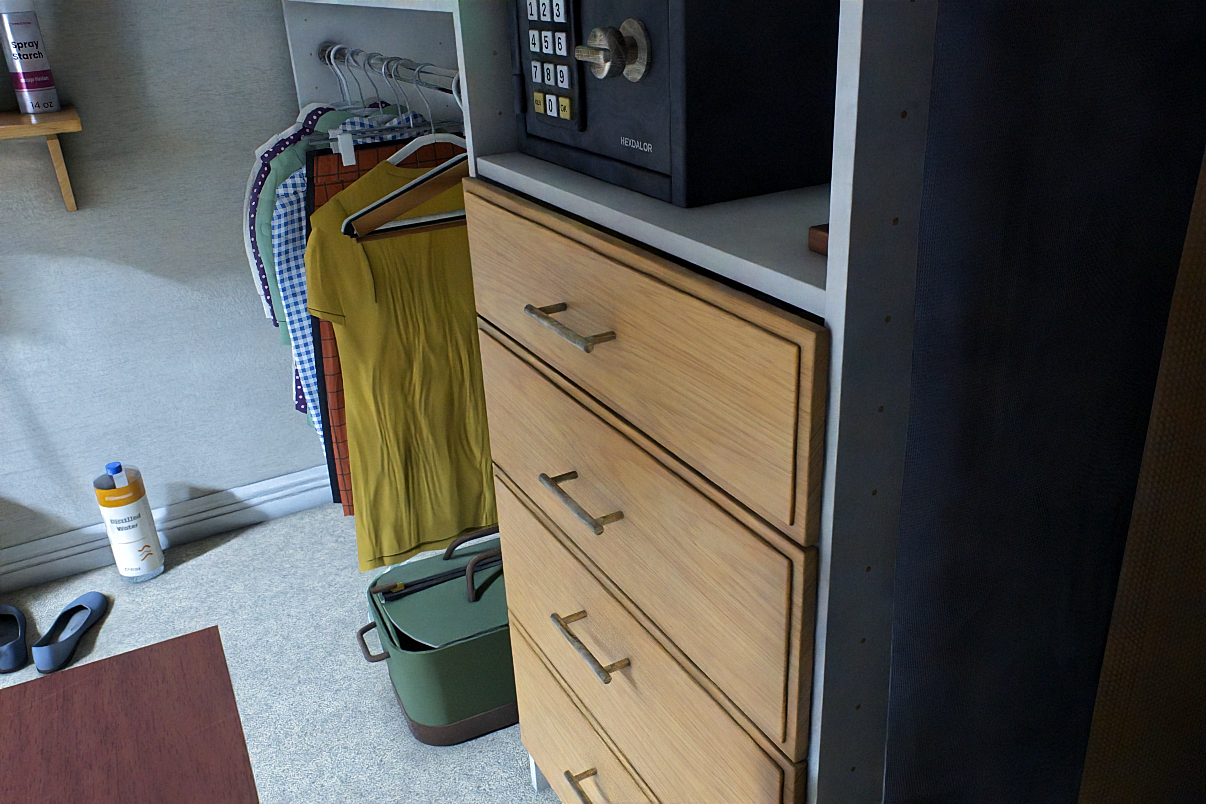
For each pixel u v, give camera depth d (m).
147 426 2.105
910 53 0.570
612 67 0.830
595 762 1.183
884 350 0.645
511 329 1.085
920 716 0.534
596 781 1.196
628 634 0.999
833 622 0.718
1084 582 0.560
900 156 0.594
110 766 0.497
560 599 1.154
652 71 0.840
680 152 0.828
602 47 0.826
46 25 1.776
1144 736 0.419
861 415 0.656
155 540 2.082
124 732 0.519
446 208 1.583
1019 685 0.555
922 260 0.425
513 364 1.105
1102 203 0.453
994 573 0.513
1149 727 0.418
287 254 1.761
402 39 2.050
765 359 0.672
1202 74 0.465
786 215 0.812
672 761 0.977
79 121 1.646
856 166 0.580
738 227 0.784
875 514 0.699
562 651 1.192
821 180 0.905
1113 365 0.504
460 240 1.612
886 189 0.597
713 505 0.784
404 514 1.735
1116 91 0.430
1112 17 0.414
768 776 0.810
